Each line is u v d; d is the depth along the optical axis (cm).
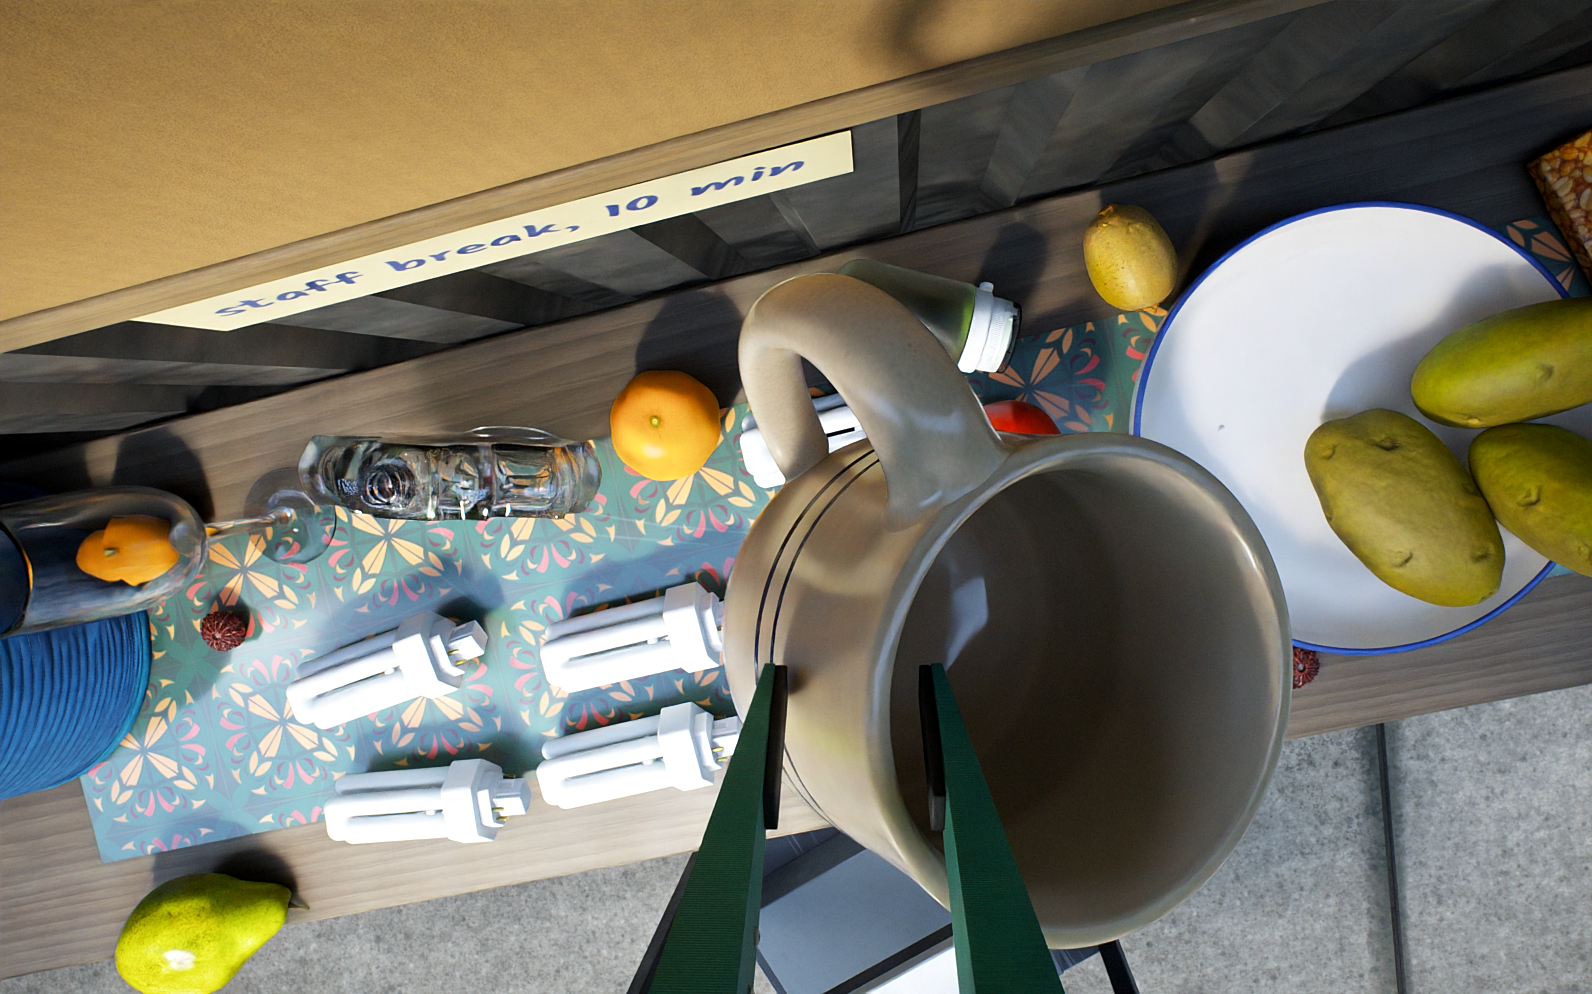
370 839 59.8
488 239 37.1
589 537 59.9
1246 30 40.0
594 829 61.3
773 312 17.2
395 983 166.7
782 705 17.2
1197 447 55.0
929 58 22.9
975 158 51.9
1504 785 147.5
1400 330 53.7
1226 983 153.4
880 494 18.3
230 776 63.2
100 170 18.3
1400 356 53.8
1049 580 25.0
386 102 18.3
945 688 17.3
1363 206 49.6
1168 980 154.3
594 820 61.2
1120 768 21.0
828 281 16.8
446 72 17.6
